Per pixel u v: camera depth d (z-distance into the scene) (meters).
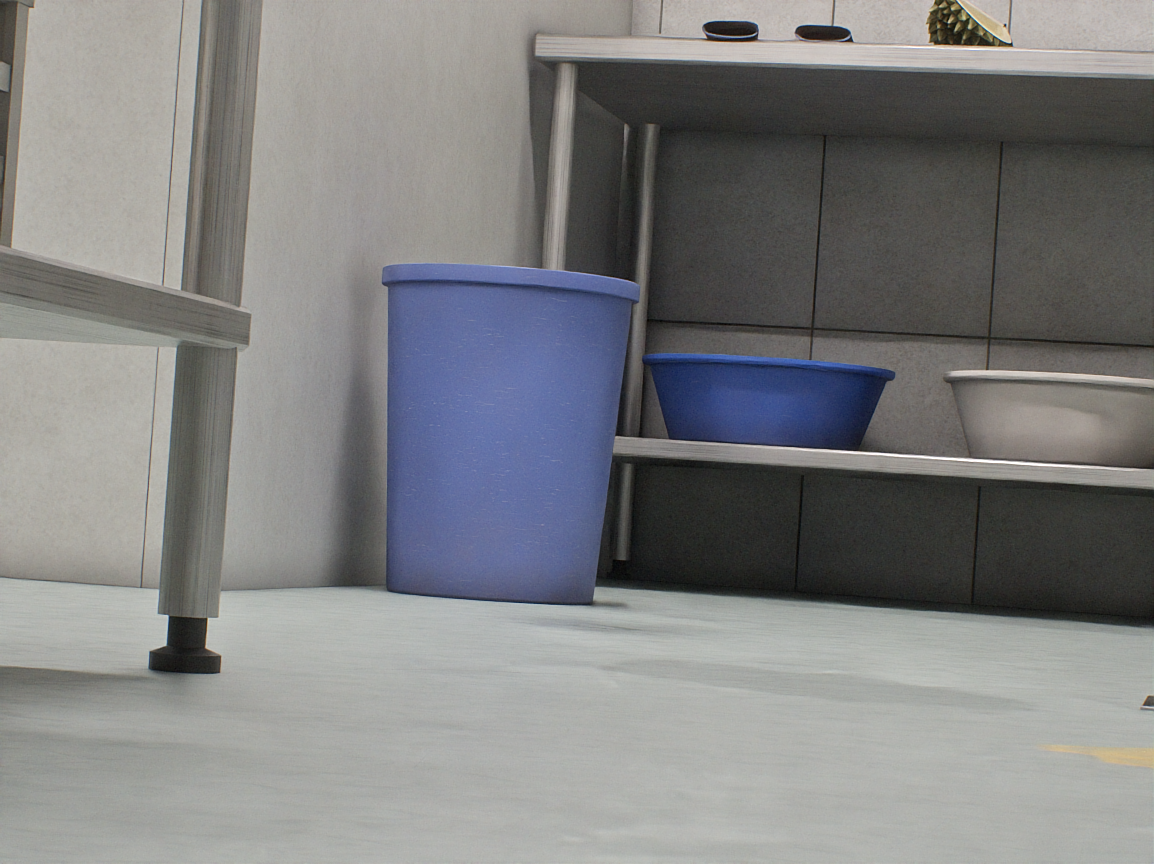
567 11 4.433
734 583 4.810
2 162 1.658
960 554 4.726
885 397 4.765
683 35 4.385
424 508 3.336
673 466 4.842
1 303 1.413
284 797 1.058
